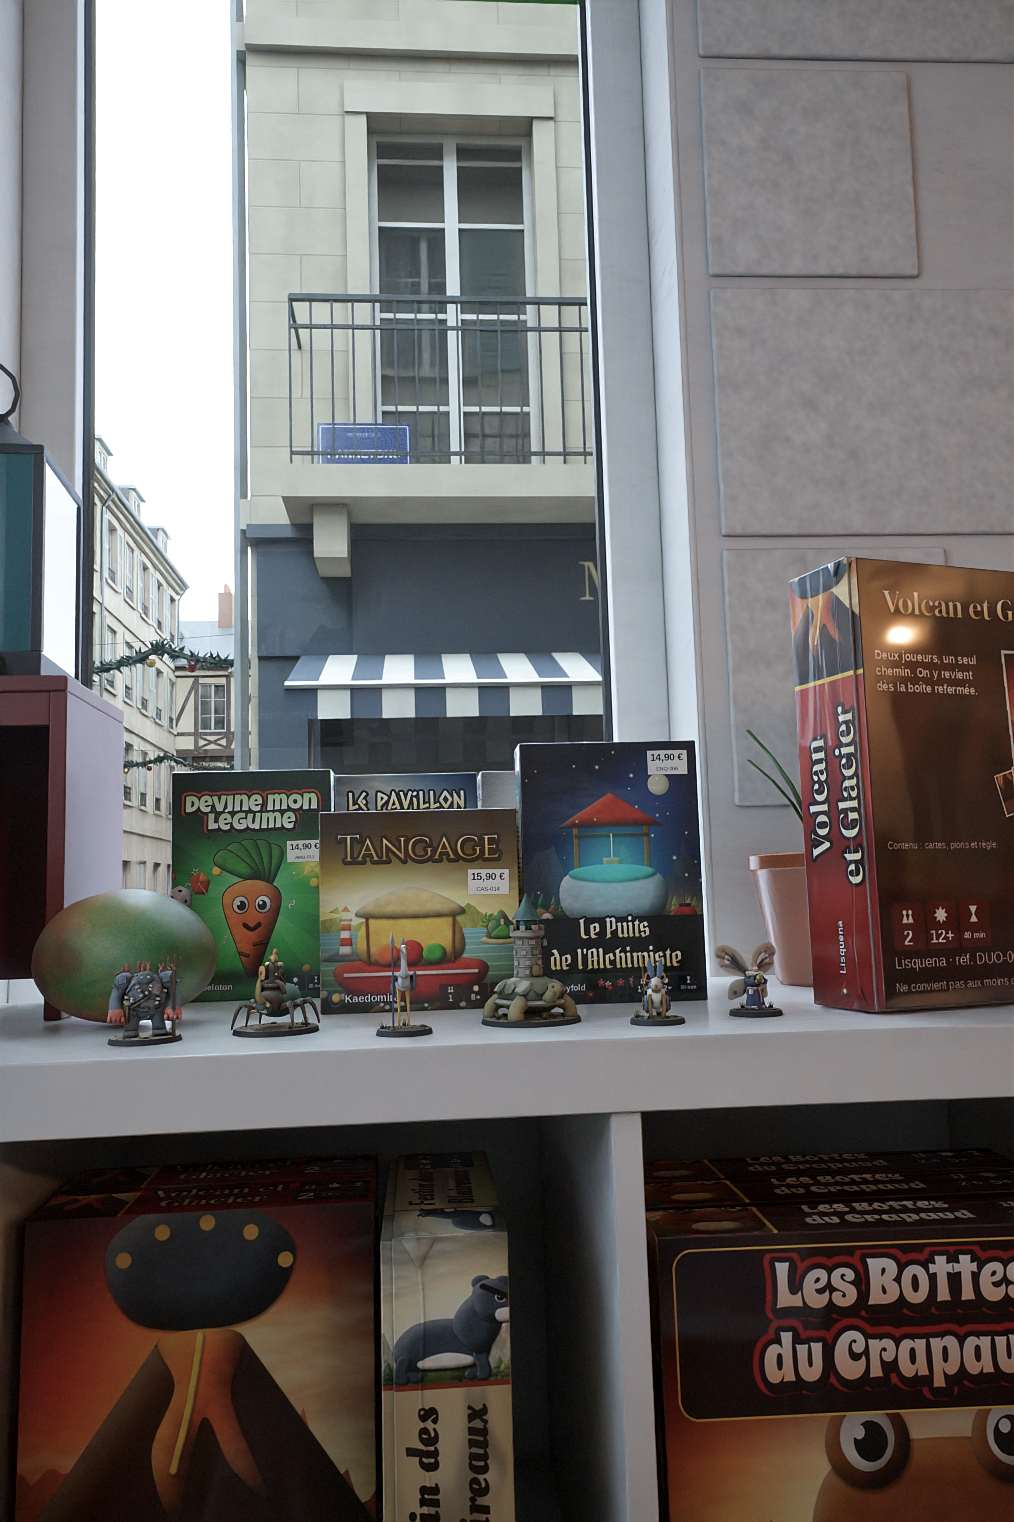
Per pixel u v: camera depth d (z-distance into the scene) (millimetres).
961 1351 624
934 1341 624
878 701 699
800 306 1121
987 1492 616
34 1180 715
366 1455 657
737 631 1077
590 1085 600
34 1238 657
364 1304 666
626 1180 599
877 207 1139
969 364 1127
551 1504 869
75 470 1170
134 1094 582
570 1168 773
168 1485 647
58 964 720
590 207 1273
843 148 1144
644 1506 581
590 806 803
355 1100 590
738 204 1128
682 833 805
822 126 1145
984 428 1120
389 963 776
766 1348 619
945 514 1107
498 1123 967
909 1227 631
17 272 1178
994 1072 618
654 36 1206
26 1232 657
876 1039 615
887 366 1120
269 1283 664
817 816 732
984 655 734
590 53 1273
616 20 1274
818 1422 616
